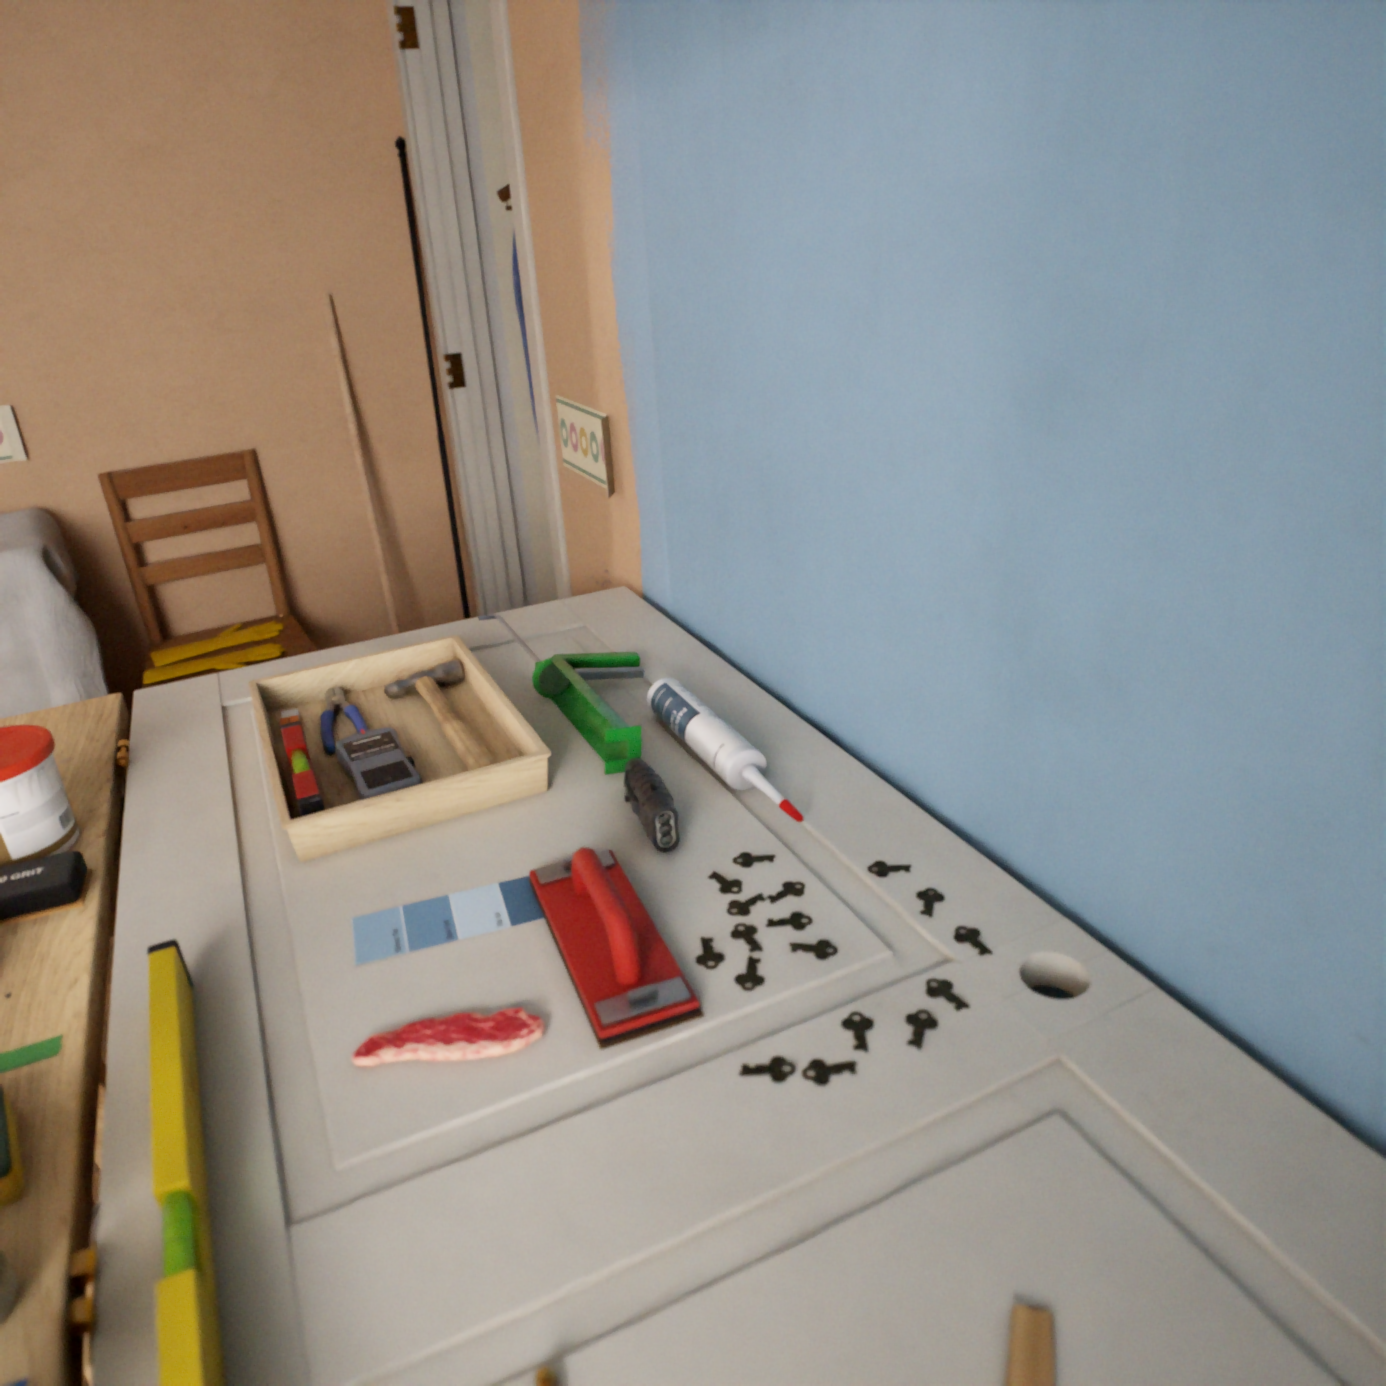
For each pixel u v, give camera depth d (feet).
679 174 4.005
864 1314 1.839
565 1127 2.264
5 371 7.447
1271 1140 2.109
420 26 7.441
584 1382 1.753
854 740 3.815
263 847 3.412
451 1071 2.442
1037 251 2.435
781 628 4.141
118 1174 2.193
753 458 4.014
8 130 6.910
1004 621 2.879
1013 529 2.755
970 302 2.691
